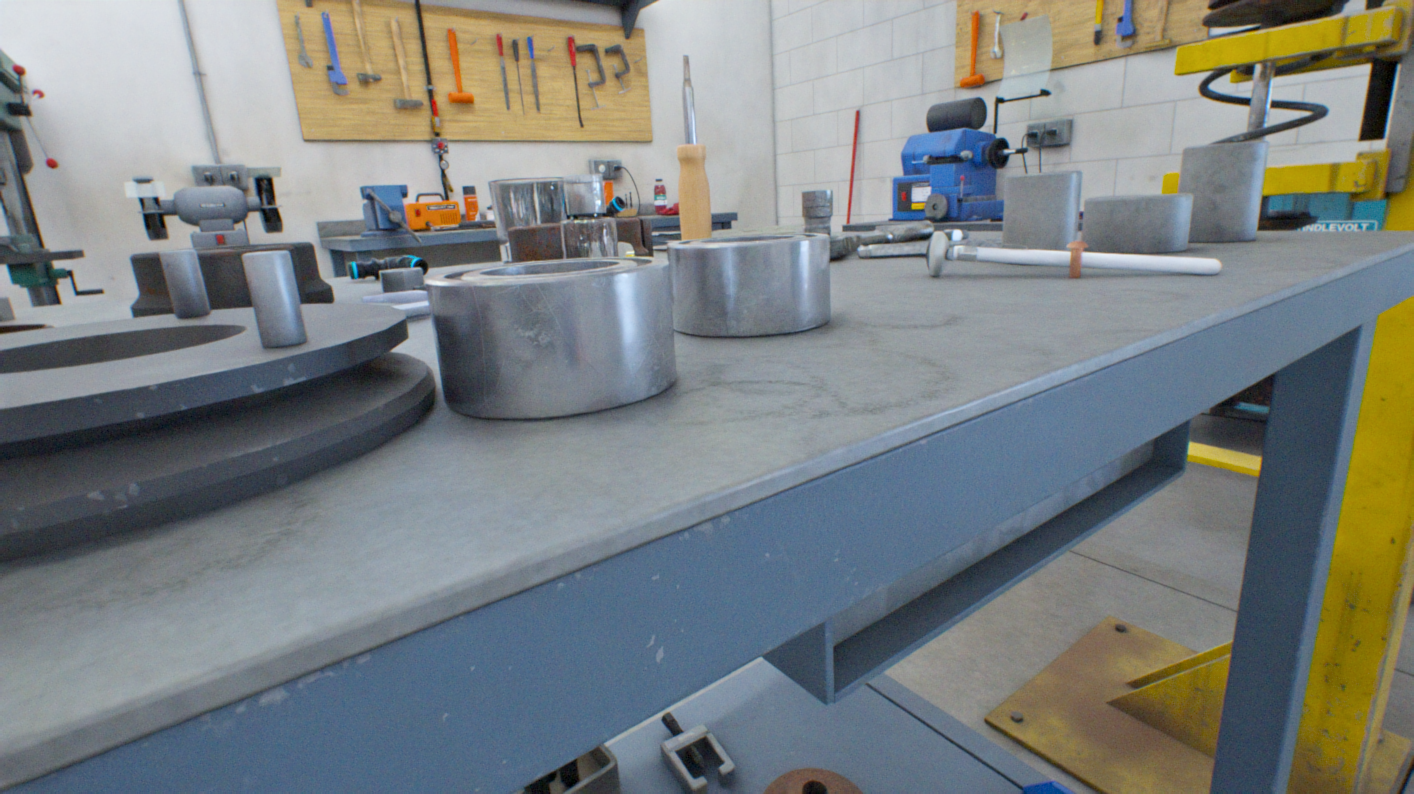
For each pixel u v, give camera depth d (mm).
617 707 129
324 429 156
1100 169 3001
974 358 222
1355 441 897
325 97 3028
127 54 2639
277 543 121
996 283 390
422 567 109
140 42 2655
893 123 3810
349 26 3036
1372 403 876
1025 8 3103
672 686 136
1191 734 1145
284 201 3020
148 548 122
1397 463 868
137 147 2702
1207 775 1094
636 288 188
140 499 129
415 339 319
